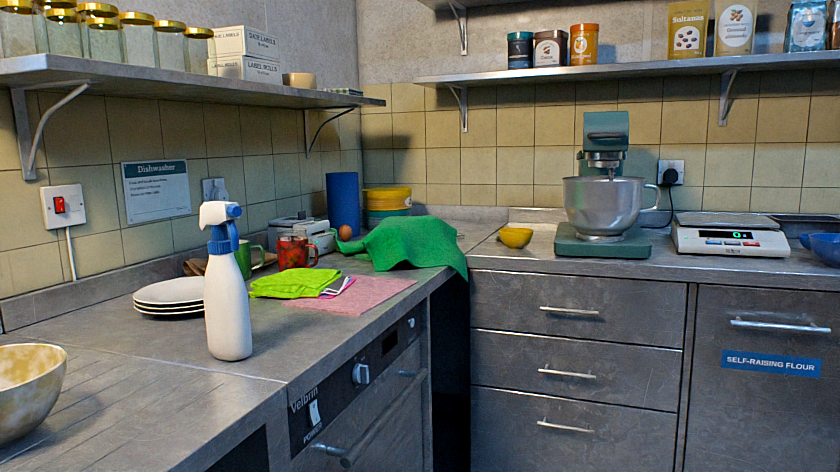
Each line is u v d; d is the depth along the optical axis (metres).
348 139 2.220
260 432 0.730
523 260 1.508
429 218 1.543
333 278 1.246
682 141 1.882
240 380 0.767
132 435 0.623
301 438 0.861
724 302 1.346
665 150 1.907
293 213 1.873
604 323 1.466
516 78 1.831
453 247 1.545
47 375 0.601
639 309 1.425
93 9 0.913
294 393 0.774
